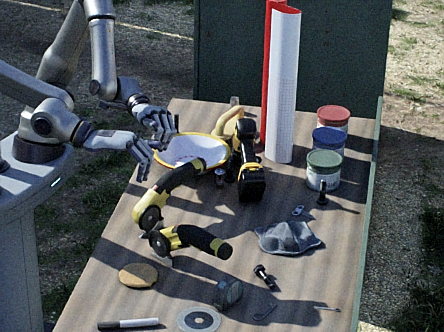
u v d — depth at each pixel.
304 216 2.689
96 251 2.523
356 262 2.513
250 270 2.473
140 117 2.657
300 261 2.511
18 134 3.051
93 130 2.353
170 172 2.609
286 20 2.719
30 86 2.368
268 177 2.859
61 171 3.032
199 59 3.550
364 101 3.516
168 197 2.614
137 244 2.556
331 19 3.393
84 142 2.322
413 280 3.949
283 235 2.548
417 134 5.009
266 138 2.930
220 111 3.202
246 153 2.720
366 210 2.571
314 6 3.381
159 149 2.653
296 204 2.740
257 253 2.536
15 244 3.023
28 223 3.031
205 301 2.362
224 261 2.503
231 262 2.500
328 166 2.755
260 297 2.381
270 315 2.323
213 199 2.750
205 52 3.533
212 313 2.323
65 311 2.312
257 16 3.435
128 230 2.609
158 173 2.861
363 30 3.391
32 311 3.175
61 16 6.225
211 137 2.954
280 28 2.739
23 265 3.074
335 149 2.891
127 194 2.760
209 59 3.543
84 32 2.888
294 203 2.744
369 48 3.418
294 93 2.830
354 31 3.399
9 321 3.155
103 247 2.539
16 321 3.158
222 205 2.725
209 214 2.685
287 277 2.452
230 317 2.313
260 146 3.013
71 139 2.330
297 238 2.544
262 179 2.668
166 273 2.453
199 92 3.612
